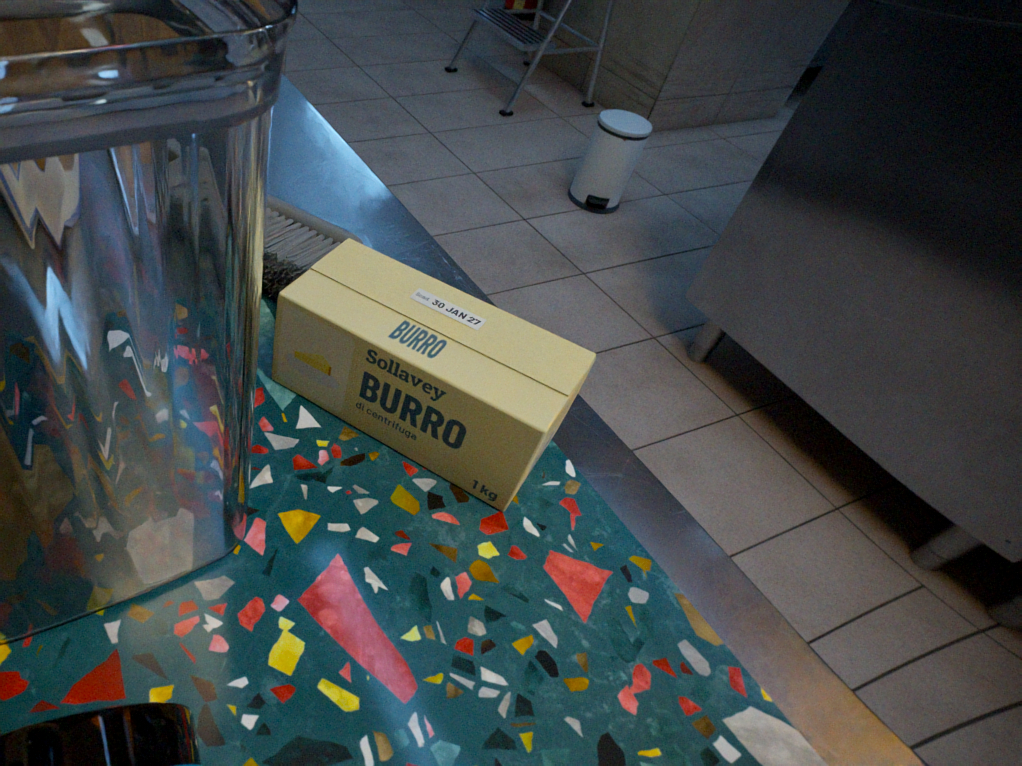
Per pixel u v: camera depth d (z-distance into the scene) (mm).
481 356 376
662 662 342
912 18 1305
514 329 392
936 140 1302
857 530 1572
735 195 2607
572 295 2071
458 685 324
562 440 440
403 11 3603
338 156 660
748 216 1640
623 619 356
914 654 1373
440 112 2828
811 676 348
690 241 2347
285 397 437
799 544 1528
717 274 1750
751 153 2876
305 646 329
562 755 307
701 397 1822
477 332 387
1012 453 1315
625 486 420
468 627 344
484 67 3198
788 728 325
